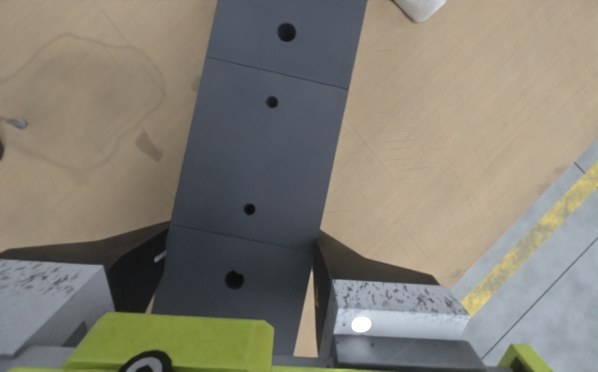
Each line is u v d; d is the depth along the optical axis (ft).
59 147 0.582
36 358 0.175
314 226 0.399
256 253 0.395
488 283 3.337
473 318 3.330
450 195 0.620
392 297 0.245
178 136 0.593
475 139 0.622
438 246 0.619
